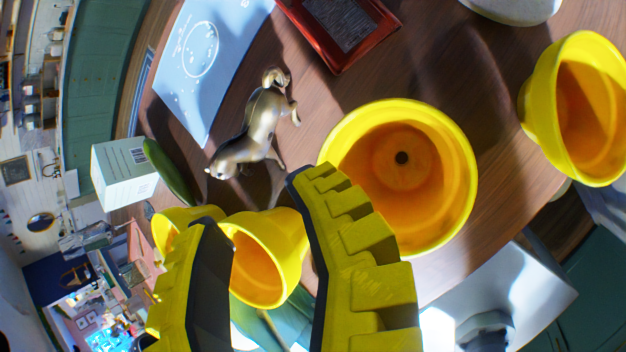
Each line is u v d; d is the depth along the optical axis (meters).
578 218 0.675
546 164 0.151
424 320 0.443
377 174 0.221
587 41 0.057
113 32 1.538
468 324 0.375
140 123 0.413
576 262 0.585
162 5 1.608
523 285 0.325
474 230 0.197
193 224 0.088
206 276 0.068
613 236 0.399
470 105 0.178
